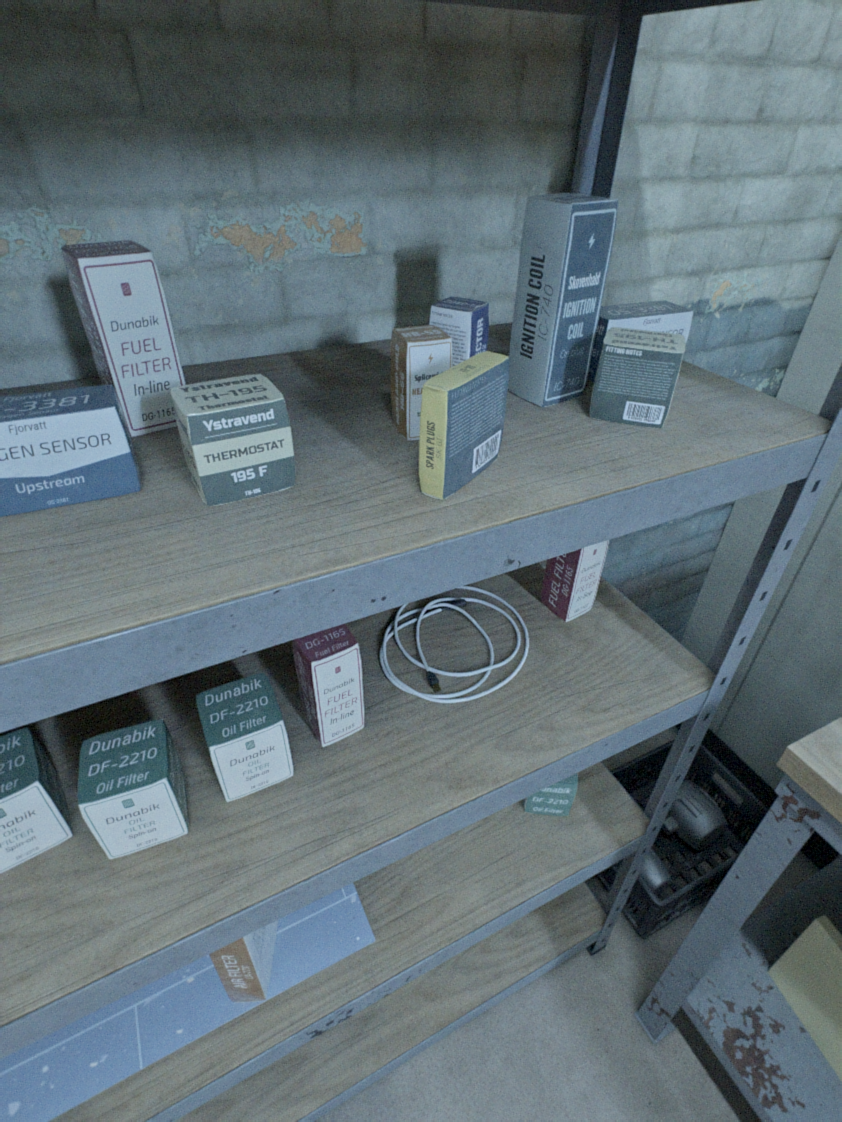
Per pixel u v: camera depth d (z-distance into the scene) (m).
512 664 0.856
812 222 1.075
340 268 0.748
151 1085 0.781
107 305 0.493
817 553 1.309
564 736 0.760
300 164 0.667
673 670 0.854
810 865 1.528
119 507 0.463
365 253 0.751
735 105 0.874
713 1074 1.198
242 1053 0.807
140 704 0.786
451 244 0.796
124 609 0.372
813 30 0.865
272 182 0.664
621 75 0.744
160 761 0.605
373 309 0.795
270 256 0.703
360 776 0.709
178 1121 1.038
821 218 1.079
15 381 0.659
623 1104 1.159
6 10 0.516
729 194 0.954
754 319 1.140
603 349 0.572
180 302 0.688
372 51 0.643
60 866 0.622
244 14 0.581
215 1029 0.827
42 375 0.667
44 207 0.594
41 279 0.623
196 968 0.881
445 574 0.458
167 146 0.607
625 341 0.574
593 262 0.567
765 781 1.599
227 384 0.467
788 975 1.093
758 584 0.711
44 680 0.352
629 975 1.326
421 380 0.531
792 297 1.155
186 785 0.696
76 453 0.444
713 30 0.800
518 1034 1.238
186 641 0.382
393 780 0.706
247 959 0.762
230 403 0.438
